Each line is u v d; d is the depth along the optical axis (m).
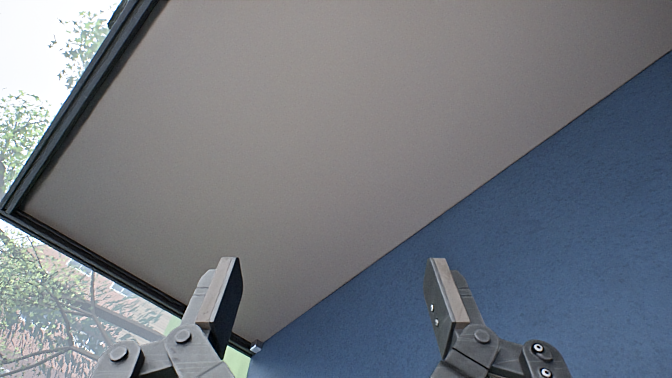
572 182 0.682
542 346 0.116
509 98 0.757
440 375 0.104
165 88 0.740
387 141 0.805
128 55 0.706
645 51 0.712
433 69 0.725
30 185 0.828
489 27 0.687
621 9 0.673
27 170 0.801
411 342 0.719
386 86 0.742
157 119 0.773
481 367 0.112
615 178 0.623
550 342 0.531
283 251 0.964
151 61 0.712
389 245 0.958
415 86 0.743
